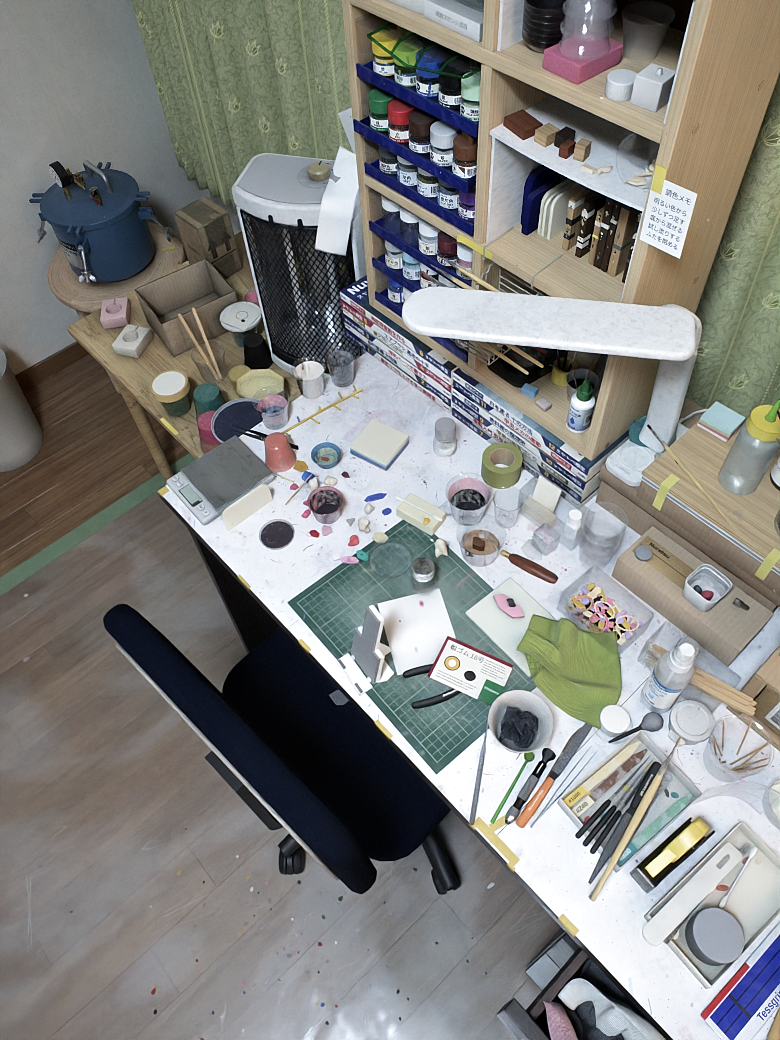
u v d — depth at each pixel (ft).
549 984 2.799
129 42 6.219
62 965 4.665
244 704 4.089
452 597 3.353
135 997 4.553
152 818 5.129
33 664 5.807
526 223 3.043
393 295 3.853
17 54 5.732
